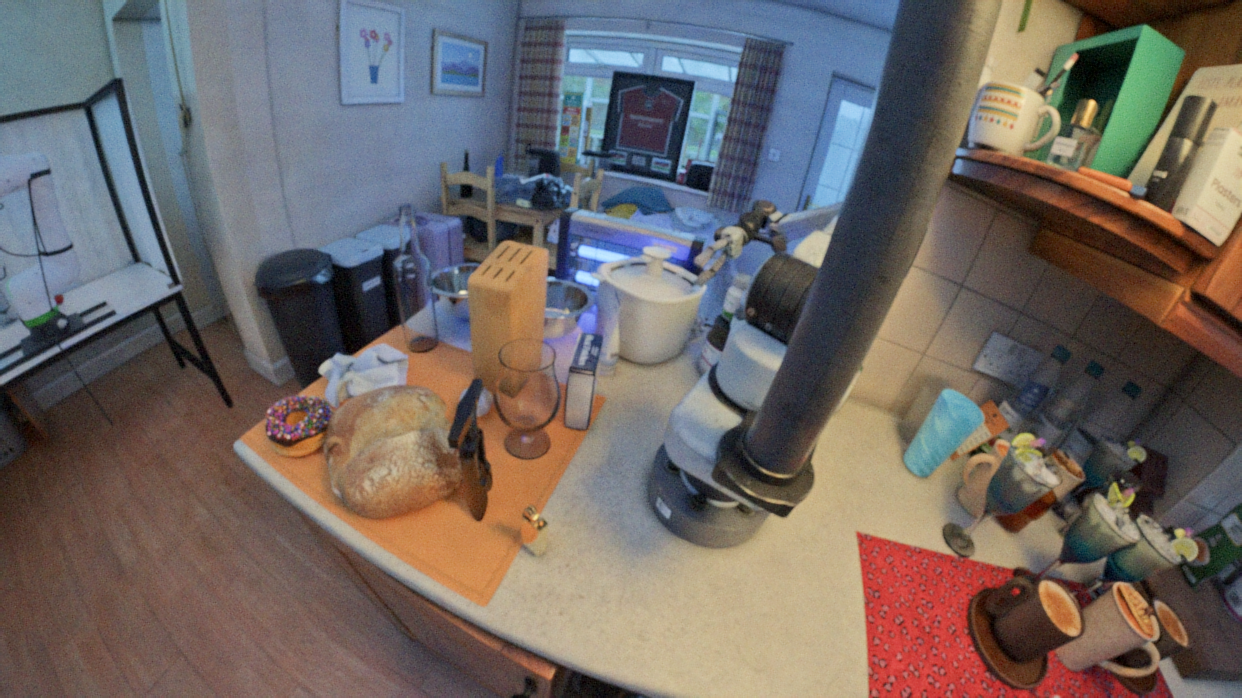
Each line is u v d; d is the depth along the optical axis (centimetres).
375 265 176.4
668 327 68.6
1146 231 19.9
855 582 39.7
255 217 132.3
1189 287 18.0
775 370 32.3
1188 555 19.4
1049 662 27.3
